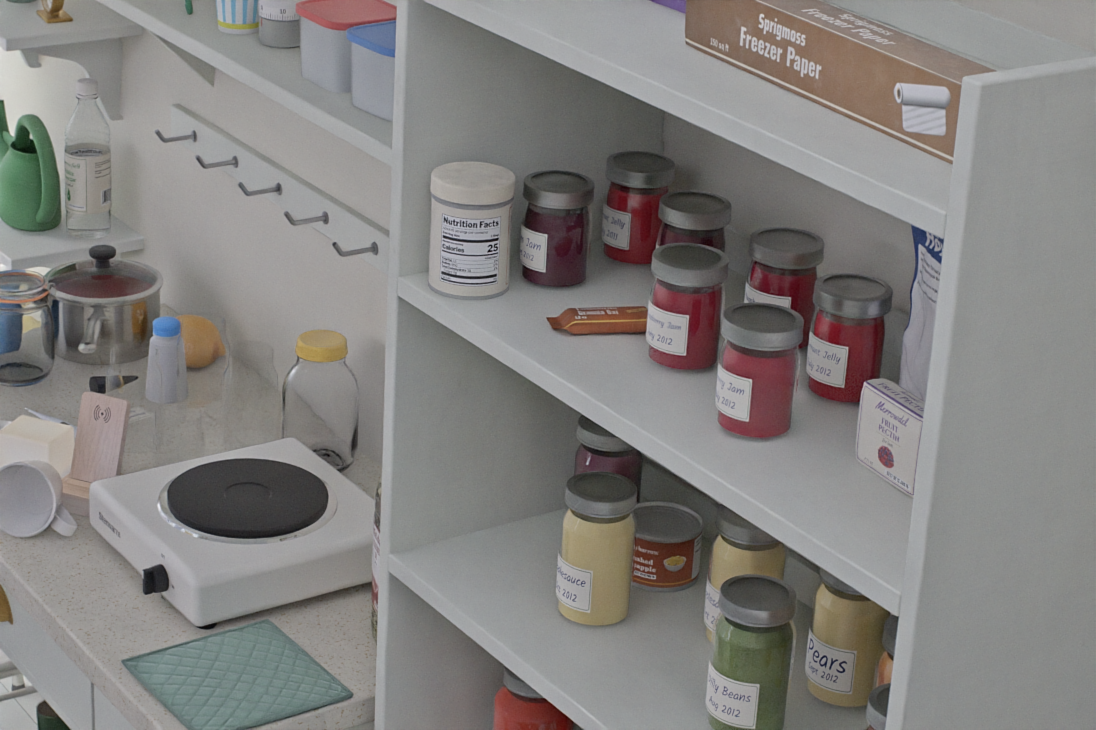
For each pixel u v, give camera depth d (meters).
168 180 3.661
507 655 2.400
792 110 1.988
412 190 2.432
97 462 3.089
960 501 1.857
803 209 2.431
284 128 3.314
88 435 3.093
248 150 3.398
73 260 3.710
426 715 2.679
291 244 3.362
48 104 4.005
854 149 1.899
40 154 3.692
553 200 2.403
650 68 2.079
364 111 2.828
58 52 3.667
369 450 3.275
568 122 2.518
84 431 3.095
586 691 2.331
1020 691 1.984
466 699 2.706
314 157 3.268
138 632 2.801
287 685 2.692
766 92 2.032
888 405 2.053
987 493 1.873
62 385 3.435
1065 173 1.802
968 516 1.869
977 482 1.862
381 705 2.642
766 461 2.096
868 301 2.173
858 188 1.846
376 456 3.261
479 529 2.633
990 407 1.841
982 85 1.720
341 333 3.274
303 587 2.855
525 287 2.447
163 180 3.675
